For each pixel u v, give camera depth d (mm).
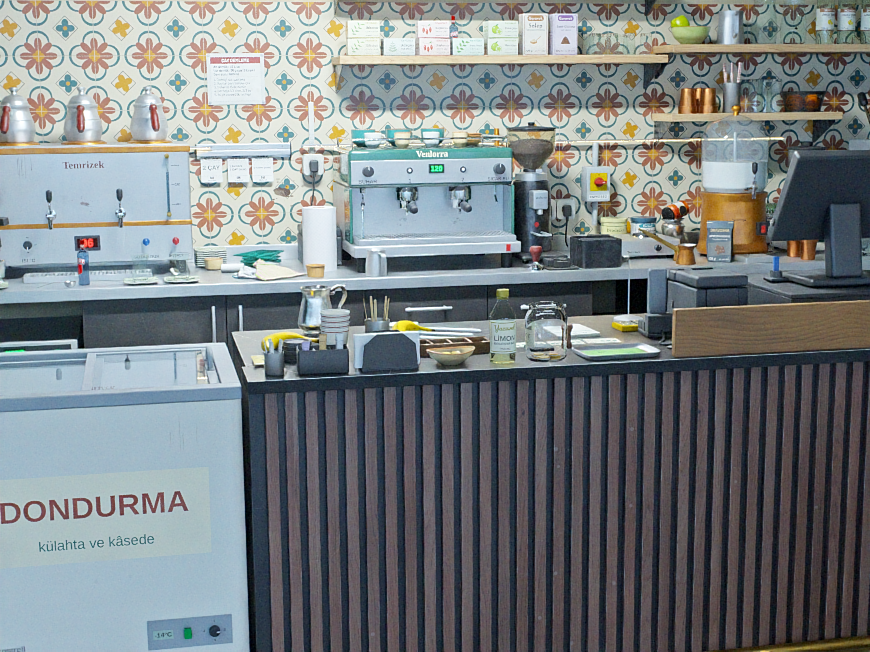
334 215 4970
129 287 4613
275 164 5292
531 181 5224
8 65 5026
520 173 5250
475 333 3549
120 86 5122
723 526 3428
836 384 3410
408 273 4899
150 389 3000
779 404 3405
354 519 3199
